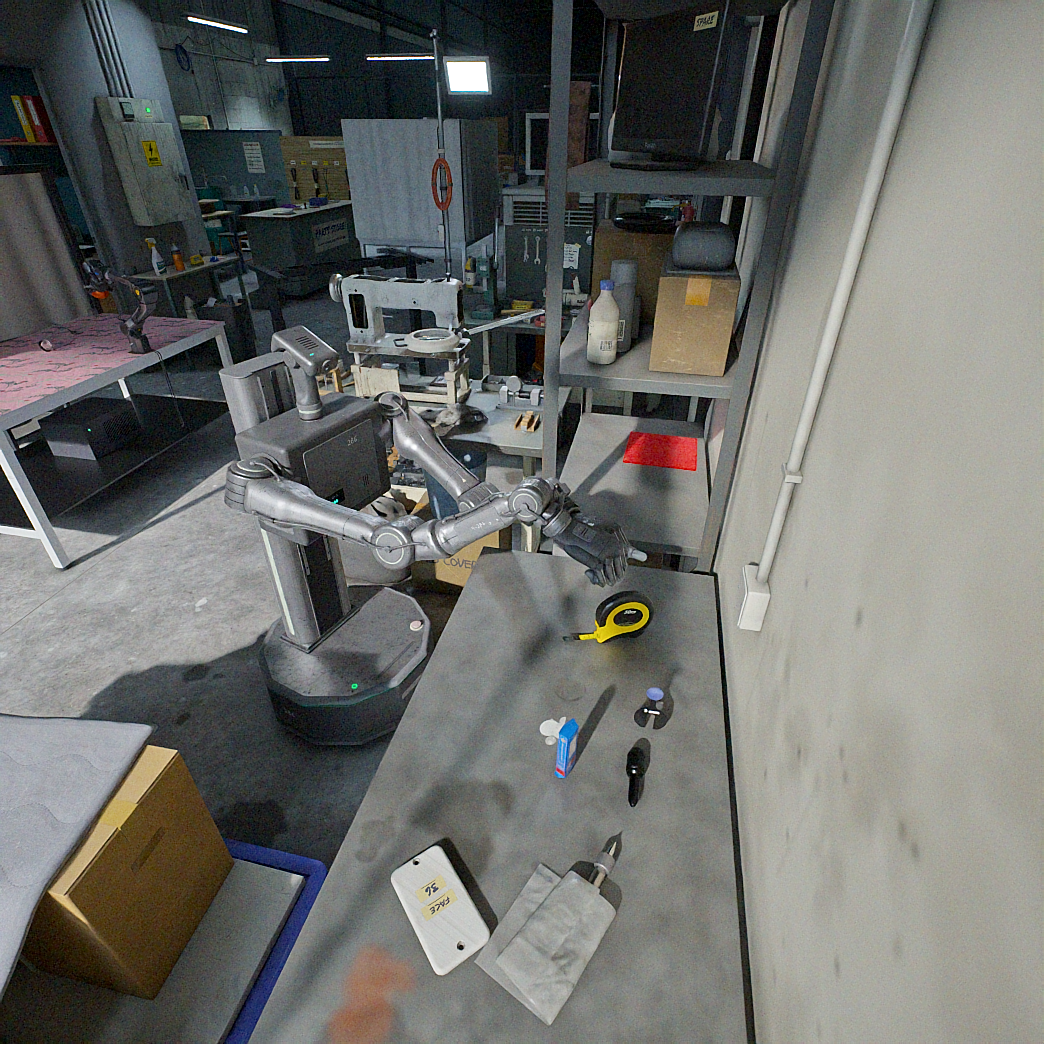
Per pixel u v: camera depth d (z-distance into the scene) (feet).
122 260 15.396
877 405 2.063
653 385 4.478
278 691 6.214
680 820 3.193
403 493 9.307
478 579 4.890
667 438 6.953
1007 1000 1.095
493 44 79.631
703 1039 2.425
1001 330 1.377
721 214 9.401
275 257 22.887
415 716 3.749
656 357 4.565
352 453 5.456
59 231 11.439
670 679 4.011
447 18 63.840
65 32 13.307
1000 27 1.550
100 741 4.180
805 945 2.110
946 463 1.550
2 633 8.058
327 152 30.299
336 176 30.820
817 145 3.442
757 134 5.645
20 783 3.910
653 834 3.129
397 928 2.756
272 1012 2.492
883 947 1.566
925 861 1.419
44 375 9.249
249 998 4.295
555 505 3.910
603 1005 2.517
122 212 15.229
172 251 15.923
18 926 3.281
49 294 11.391
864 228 2.329
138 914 3.952
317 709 6.136
